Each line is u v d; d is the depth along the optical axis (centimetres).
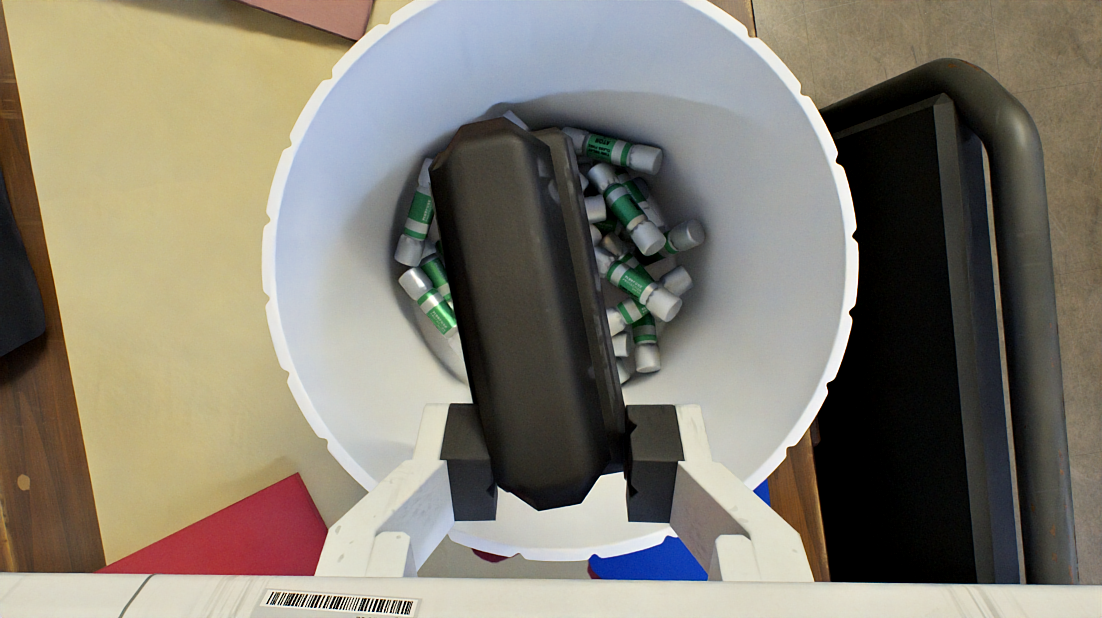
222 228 40.8
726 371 33.4
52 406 41.2
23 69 40.2
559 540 26.2
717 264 36.6
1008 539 40.0
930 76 40.1
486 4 26.0
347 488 41.8
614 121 36.8
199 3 40.4
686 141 34.4
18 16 40.1
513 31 28.9
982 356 39.4
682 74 29.8
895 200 42.8
